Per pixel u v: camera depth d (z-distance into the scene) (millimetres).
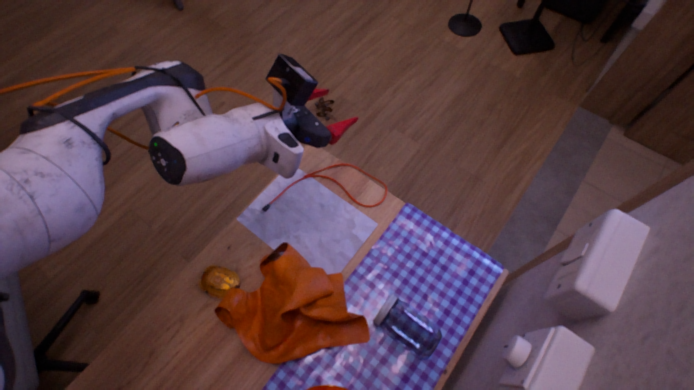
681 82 1564
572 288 401
